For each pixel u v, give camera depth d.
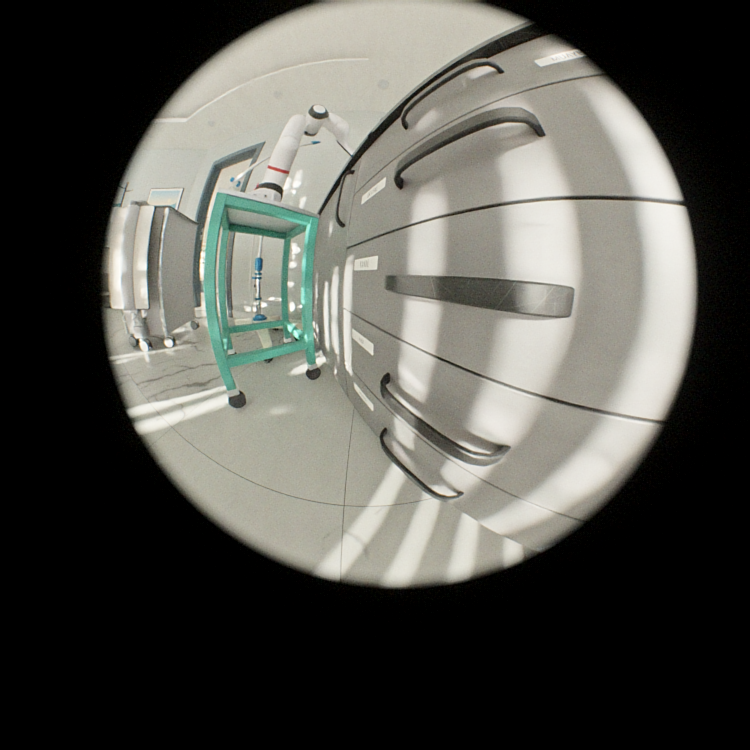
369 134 0.251
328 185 1.024
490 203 0.100
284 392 0.407
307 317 0.509
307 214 0.453
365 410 0.285
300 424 0.296
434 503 0.116
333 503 0.098
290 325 0.641
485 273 0.108
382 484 0.167
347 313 0.331
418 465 0.150
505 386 0.089
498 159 0.085
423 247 0.159
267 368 0.506
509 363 0.089
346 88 0.617
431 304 0.151
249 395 0.312
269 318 0.779
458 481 0.093
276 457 0.157
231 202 0.219
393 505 0.115
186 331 0.406
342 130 0.530
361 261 0.274
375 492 0.144
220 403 0.204
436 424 0.136
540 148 0.055
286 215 0.386
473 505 0.061
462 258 0.124
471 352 0.115
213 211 0.179
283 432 0.242
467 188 0.114
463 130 0.076
